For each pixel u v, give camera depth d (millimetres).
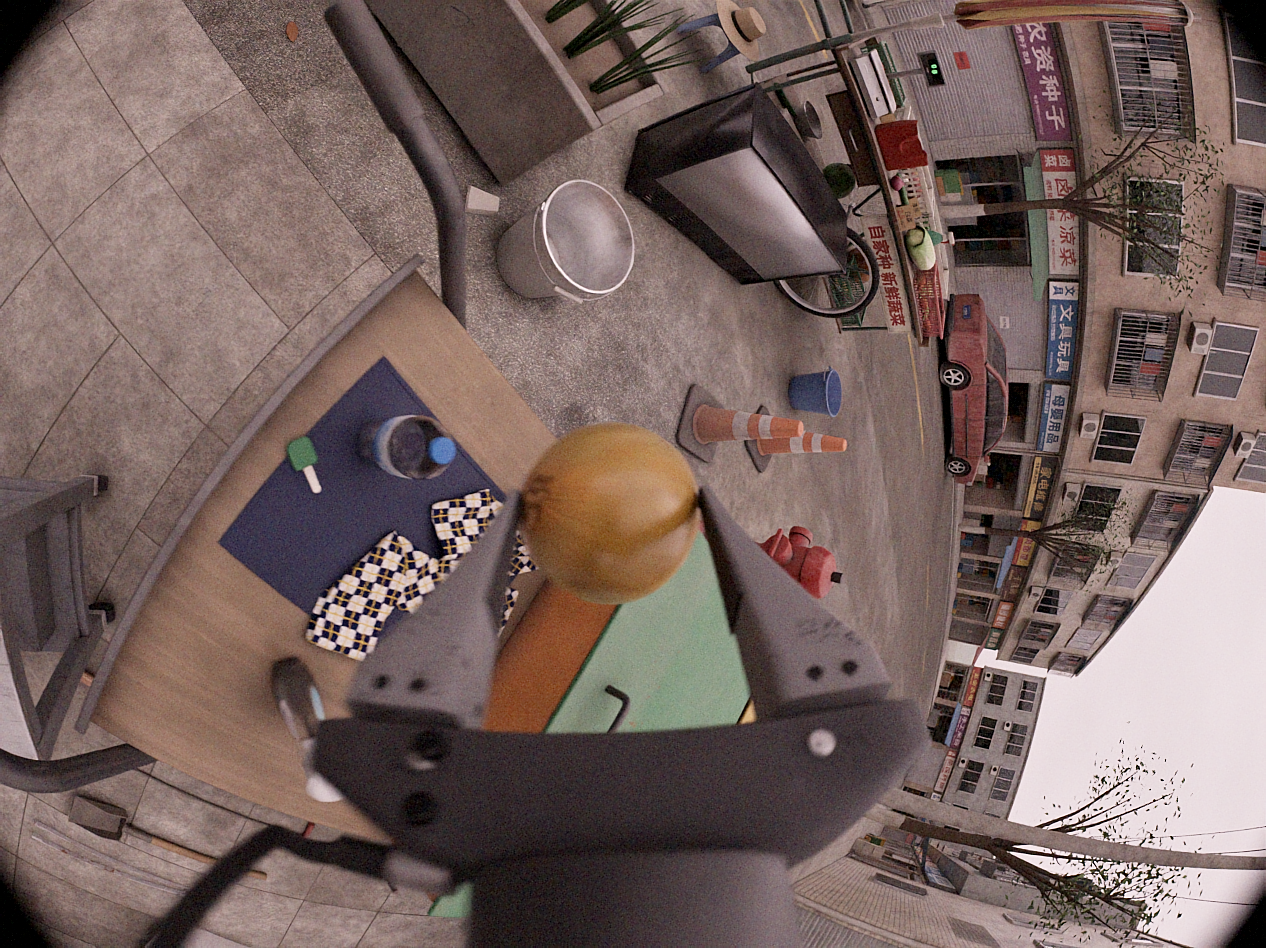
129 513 588
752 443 2280
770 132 1219
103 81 298
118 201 451
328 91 737
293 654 368
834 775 76
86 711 180
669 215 1634
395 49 818
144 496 614
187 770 265
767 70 2252
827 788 74
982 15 808
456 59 803
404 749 79
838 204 1683
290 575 366
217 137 580
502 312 1236
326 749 77
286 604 364
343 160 825
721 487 2147
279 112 668
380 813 67
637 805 73
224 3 431
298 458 363
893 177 1648
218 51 489
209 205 620
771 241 1675
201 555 300
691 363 1890
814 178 1484
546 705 476
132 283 530
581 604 551
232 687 316
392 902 1023
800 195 1389
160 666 261
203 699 292
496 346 1237
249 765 319
